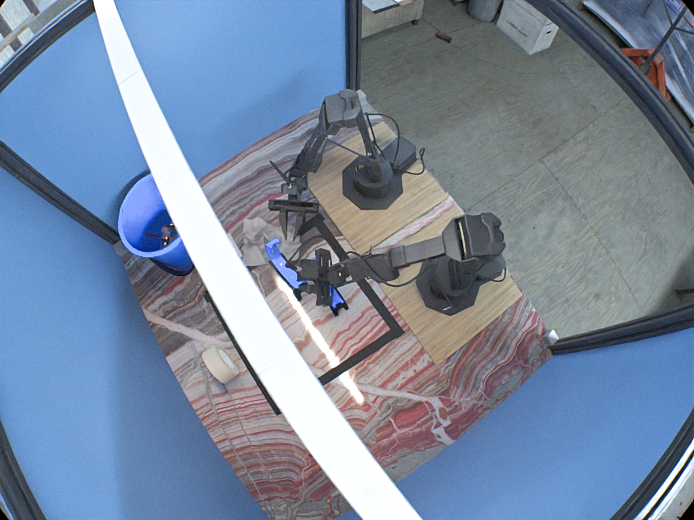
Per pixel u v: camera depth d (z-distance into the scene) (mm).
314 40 1074
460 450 955
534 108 2315
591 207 2094
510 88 2365
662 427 362
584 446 513
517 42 2498
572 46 2557
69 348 641
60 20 472
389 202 1267
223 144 1260
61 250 815
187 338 1165
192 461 851
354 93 881
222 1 754
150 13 654
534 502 472
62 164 825
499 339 1147
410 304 1178
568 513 377
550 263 1993
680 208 2095
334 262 1230
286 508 1003
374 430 1078
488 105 2313
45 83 593
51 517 300
